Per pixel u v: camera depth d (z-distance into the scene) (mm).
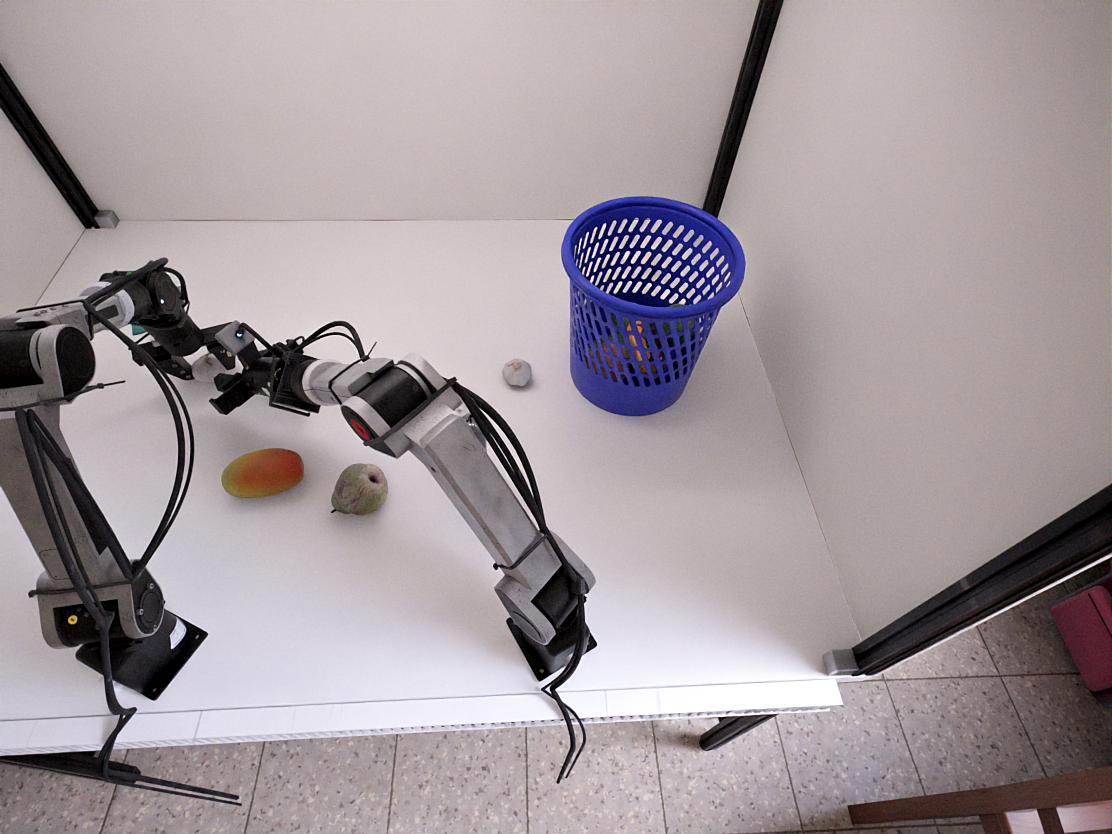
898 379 704
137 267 1180
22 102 1056
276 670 747
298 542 849
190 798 1297
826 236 857
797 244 944
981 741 1416
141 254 1203
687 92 1112
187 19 976
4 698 719
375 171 1206
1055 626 1586
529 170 1221
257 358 857
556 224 1309
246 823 1274
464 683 746
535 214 1306
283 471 861
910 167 675
